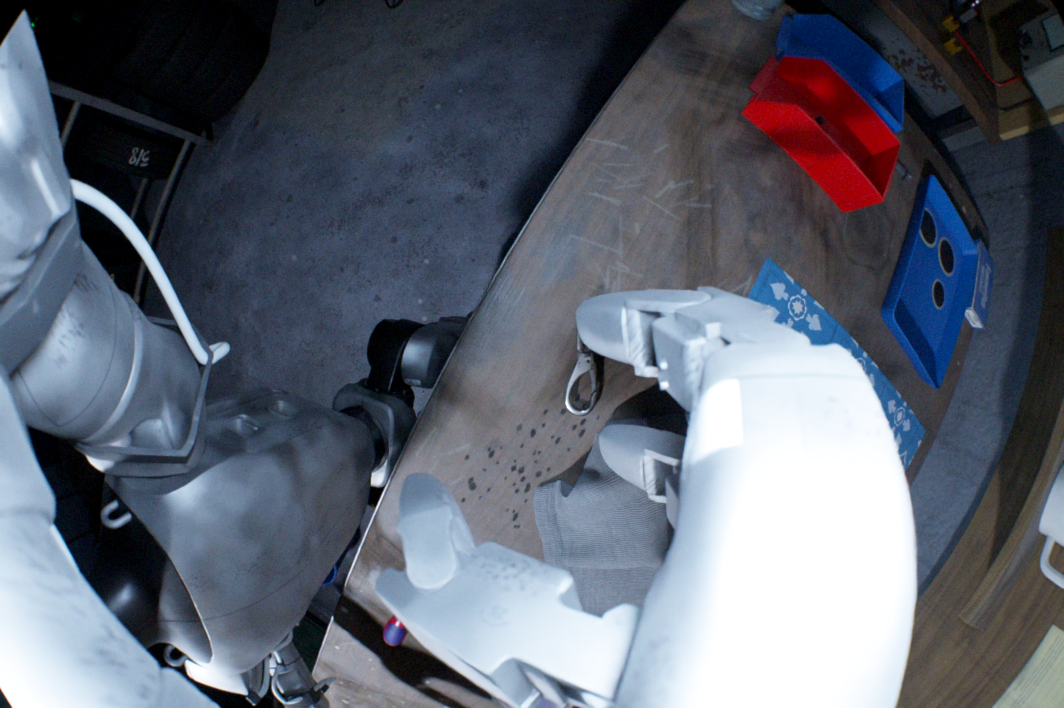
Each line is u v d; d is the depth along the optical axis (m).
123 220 0.077
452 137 1.126
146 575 0.104
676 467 0.131
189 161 1.155
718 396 0.054
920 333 0.320
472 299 1.205
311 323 1.243
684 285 0.338
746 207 0.322
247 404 0.263
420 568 0.070
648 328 0.124
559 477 0.371
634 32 1.020
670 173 0.323
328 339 1.248
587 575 0.374
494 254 1.182
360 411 0.460
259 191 1.175
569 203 0.333
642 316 0.122
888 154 0.242
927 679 0.144
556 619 0.054
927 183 0.263
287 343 1.260
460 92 1.097
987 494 0.203
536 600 0.059
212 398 1.324
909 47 0.285
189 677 1.781
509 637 0.052
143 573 0.103
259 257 1.216
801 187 0.313
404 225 1.179
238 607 0.154
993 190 0.269
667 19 0.996
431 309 1.216
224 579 0.146
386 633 0.391
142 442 0.102
